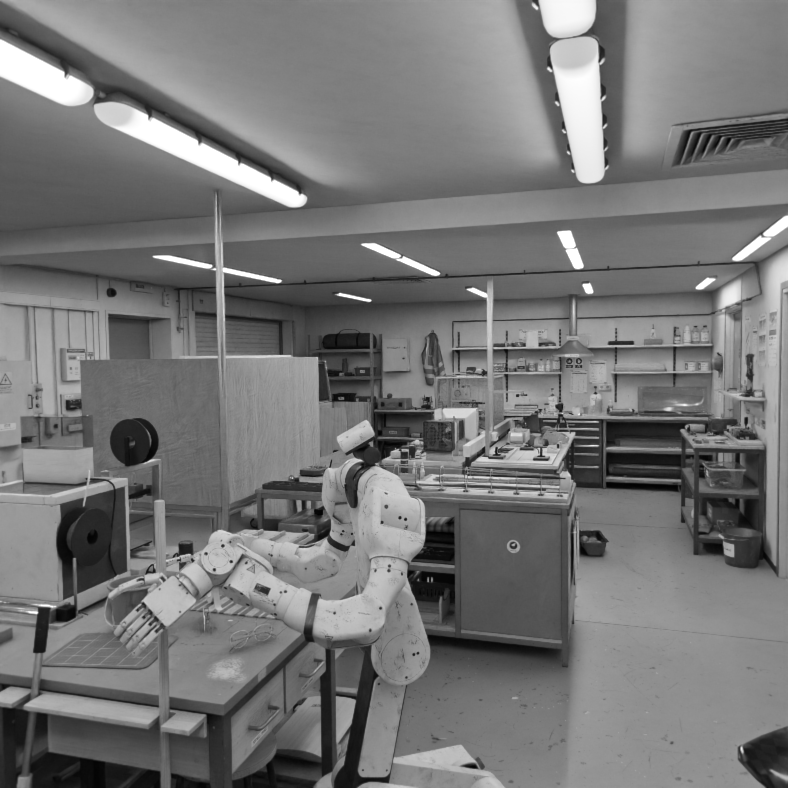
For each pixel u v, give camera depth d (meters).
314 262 5.604
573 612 4.302
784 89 2.043
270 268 5.955
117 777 2.616
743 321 6.710
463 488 4.192
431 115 2.201
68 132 2.339
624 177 3.019
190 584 1.562
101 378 4.246
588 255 5.414
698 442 5.840
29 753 1.795
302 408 5.097
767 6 1.553
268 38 1.661
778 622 4.395
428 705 3.391
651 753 2.980
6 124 2.259
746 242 4.900
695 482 5.811
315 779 2.447
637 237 4.602
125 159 2.656
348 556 2.889
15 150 2.538
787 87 2.029
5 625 2.321
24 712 2.430
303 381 5.112
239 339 8.999
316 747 2.517
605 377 9.329
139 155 2.604
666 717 3.268
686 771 2.854
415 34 1.649
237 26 1.601
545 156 2.677
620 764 2.902
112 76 1.879
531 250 5.105
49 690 1.863
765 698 3.445
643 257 5.581
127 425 3.083
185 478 4.113
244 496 4.297
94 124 2.260
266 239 3.633
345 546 2.204
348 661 3.884
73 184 3.031
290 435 4.922
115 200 3.341
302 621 1.559
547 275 6.763
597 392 9.371
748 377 5.912
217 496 4.060
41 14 1.545
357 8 1.524
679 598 4.823
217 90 1.979
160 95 2.014
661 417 8.421
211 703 1.692
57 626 2.277
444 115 2.203
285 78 1.898
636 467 8.762
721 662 3.837
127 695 1.761
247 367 4.333
